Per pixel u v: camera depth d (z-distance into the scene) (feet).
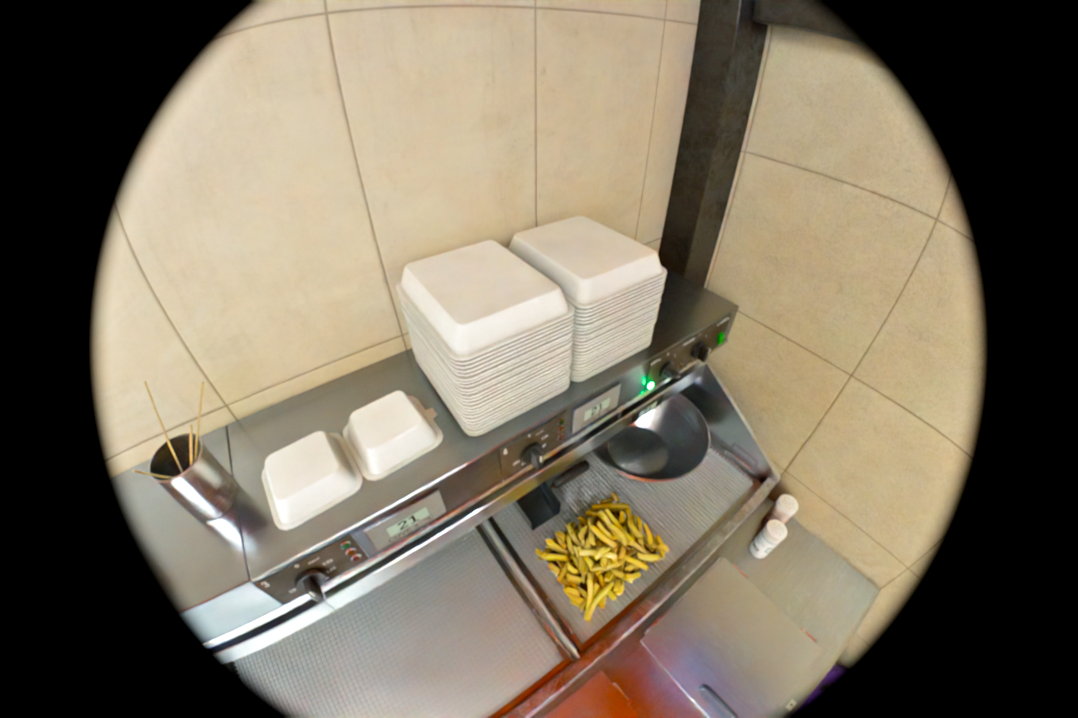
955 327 2.118
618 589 2.581
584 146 2.436
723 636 2.935
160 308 1.501
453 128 1.899
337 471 1.625
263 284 1.743
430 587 2.736
